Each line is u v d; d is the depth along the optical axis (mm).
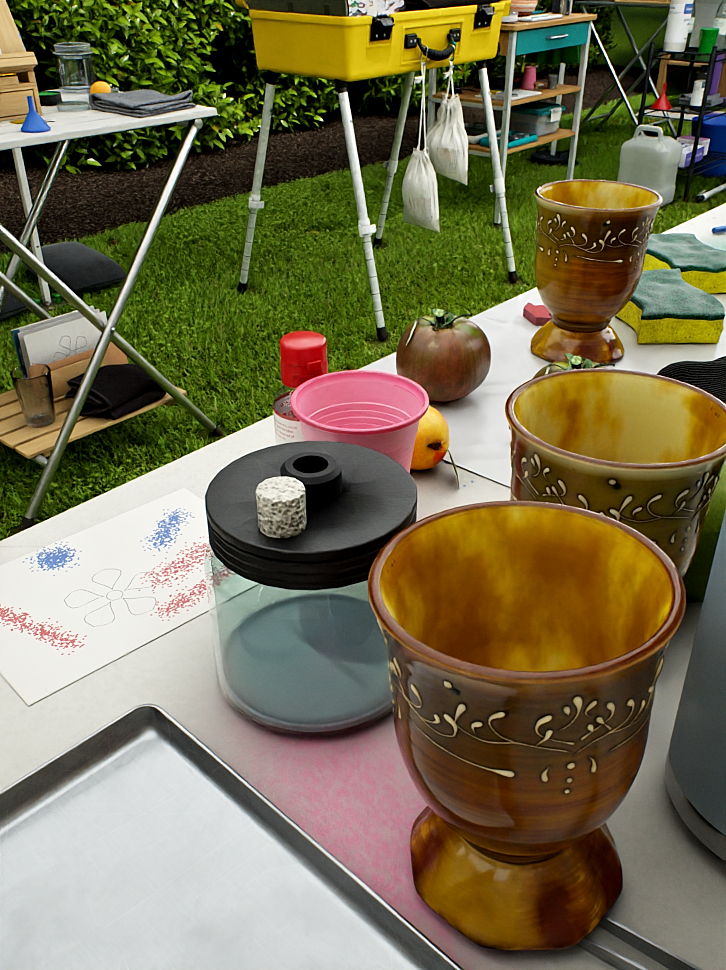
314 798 344
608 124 5591
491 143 2965
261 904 305
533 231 3645
